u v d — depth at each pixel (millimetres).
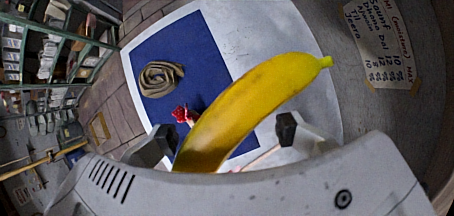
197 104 377
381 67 133
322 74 364
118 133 1302
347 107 331
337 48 282
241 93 78
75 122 1217
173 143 89
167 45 367
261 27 360
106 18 889
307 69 80
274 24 357
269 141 384
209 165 75
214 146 75
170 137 86
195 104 377
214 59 367
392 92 112
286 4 349
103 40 992
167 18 364
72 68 685
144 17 1187
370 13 97
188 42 365
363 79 218
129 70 380
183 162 75
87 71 1018
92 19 592
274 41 362
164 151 85
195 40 364
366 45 160
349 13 161
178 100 378
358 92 255
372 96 194
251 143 381
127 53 376
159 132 83
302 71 79
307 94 370
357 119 284
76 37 451
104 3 751
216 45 364
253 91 78
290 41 360
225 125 76
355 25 165
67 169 788
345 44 240
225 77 370
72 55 710
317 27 323
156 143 80
